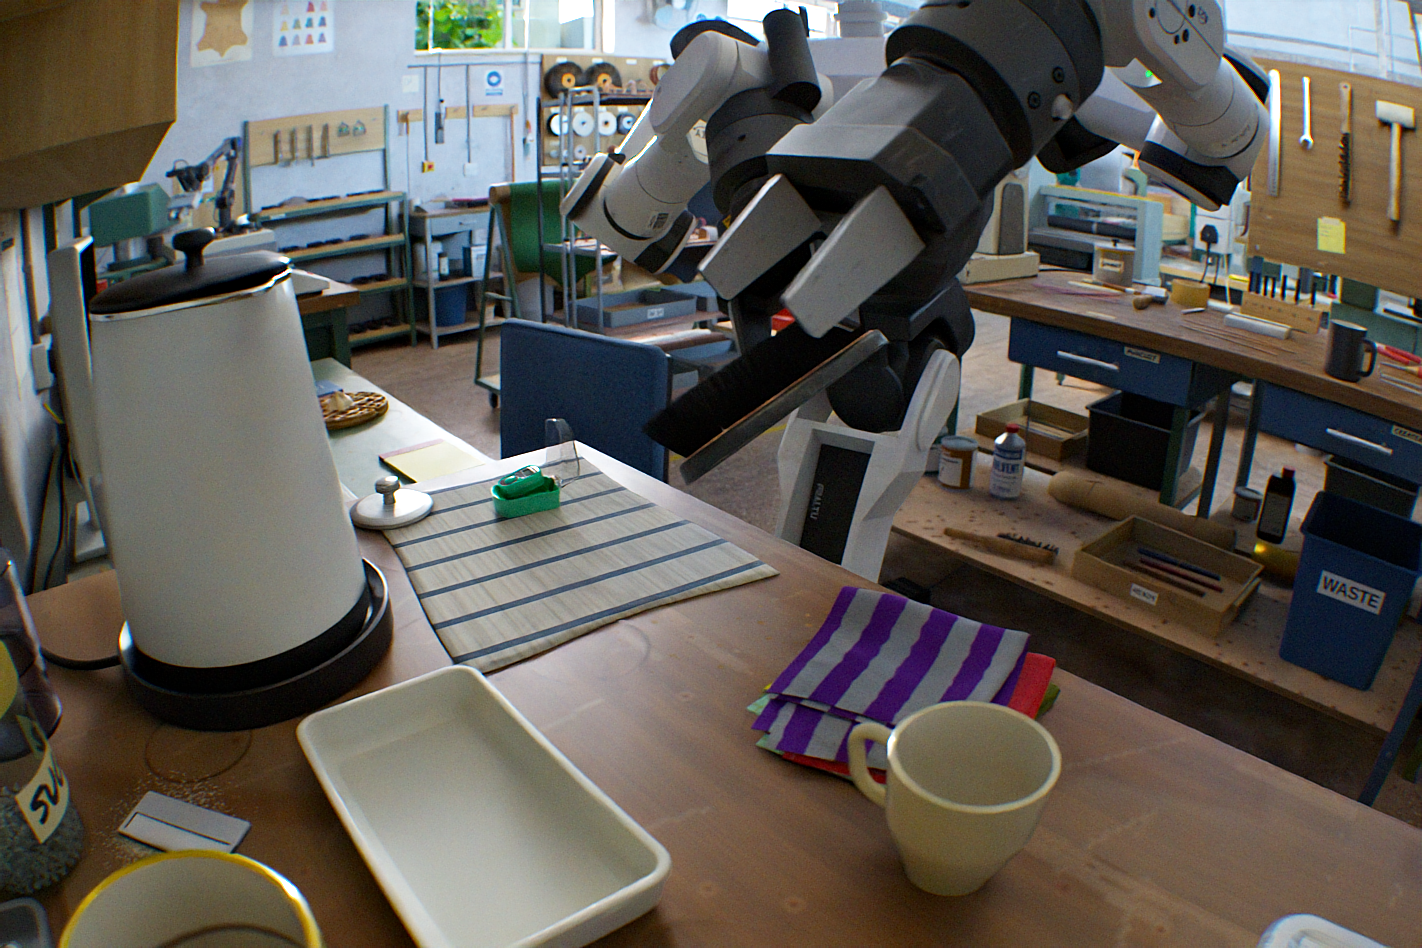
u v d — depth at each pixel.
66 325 0.670
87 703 0.367
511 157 5.538
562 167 2.936
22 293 1.142
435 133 5.175
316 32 4.373
